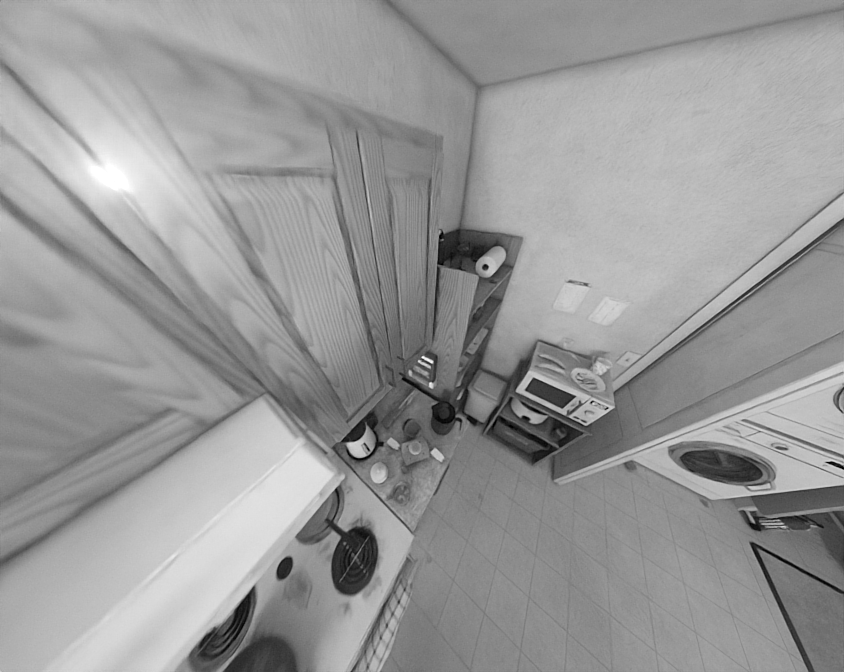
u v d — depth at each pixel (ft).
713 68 1.834
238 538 0.734
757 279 2.341
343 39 1.397
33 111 0.382
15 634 0.478
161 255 0.596
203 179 0.582
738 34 1.687
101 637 0.512
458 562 4.097
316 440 2.738
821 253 1.931
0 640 0.471
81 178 0.449
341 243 1.046
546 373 3.750
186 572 0.632
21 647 0.465
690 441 4.430
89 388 0.551
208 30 0.951
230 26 0.997
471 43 1.967
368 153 0.956
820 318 1.779
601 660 3.180
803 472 3.500
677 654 3.210
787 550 4.167
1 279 0.393
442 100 2.413
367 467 3.064
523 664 3.161
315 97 0.747
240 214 0.671
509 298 4.557
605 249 3.081
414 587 3.821
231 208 0.649
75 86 0.379
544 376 3.699
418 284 1.894
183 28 0.896
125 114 0.433
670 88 2.021
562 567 4.030
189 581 0.636
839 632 3.341
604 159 2.572
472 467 5.558
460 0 1.502
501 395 5.522
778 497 4.053
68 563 0.577
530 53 2.090
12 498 0.508
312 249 0.931
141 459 0.696
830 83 1.583
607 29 1.729
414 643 3.318
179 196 0.544
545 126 2.718
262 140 0.637
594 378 3.607
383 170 1.066
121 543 0.615
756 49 1.678
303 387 1.213
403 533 2.478
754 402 2.037
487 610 3.602
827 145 1.720
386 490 2.830
